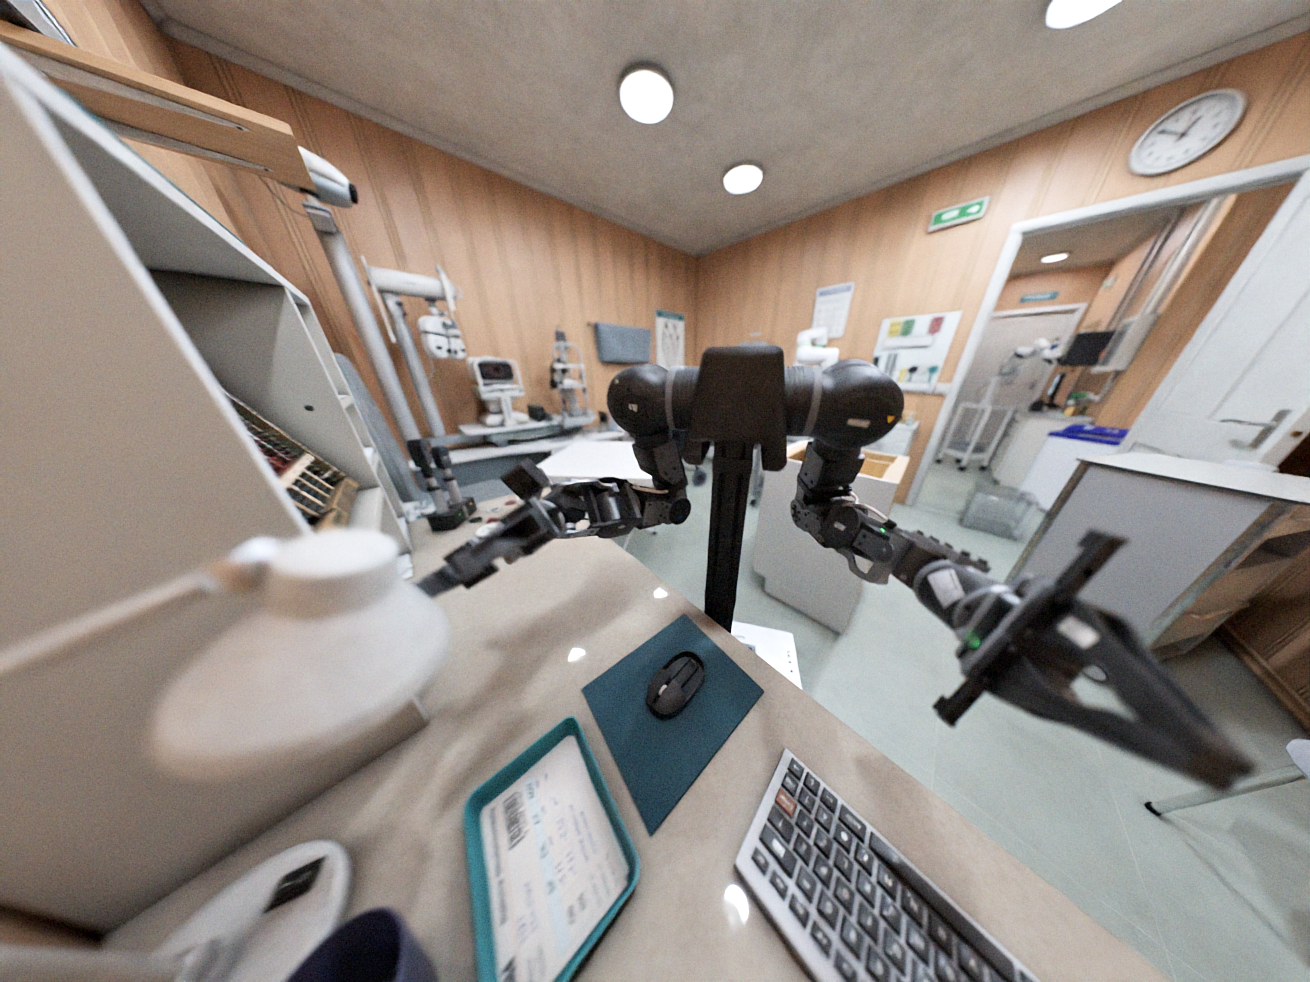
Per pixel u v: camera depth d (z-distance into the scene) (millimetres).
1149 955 601
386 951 214
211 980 204
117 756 216
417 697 403
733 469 420
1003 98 1490
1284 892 674
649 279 3101
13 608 175
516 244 2196
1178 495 930
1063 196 1638
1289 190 1748
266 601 130
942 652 1247
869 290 2385
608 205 2467
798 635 1325
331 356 675
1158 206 1477
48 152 149
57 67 439
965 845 283
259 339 489
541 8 1124
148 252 352
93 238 161
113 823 223
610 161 1947
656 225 2805
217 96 1283
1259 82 1235
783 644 782
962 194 1897
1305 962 594
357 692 141
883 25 1177
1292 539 943
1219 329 1376
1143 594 1008
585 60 1312
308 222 1536
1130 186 1494
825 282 2595
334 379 689
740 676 436
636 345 3102
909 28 1187
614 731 369
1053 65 1329
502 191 2052
